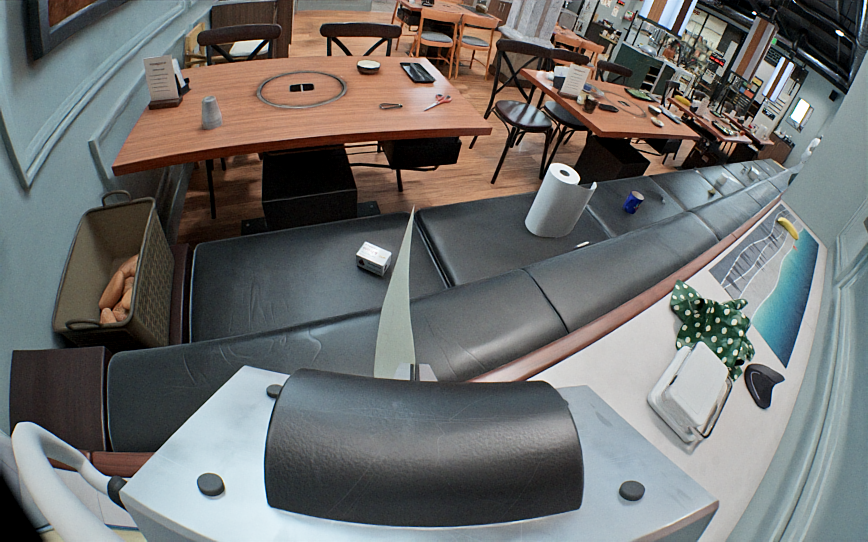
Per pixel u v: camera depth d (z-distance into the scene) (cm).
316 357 43.0
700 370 45.8
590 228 147.3
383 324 32.9
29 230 22.7
